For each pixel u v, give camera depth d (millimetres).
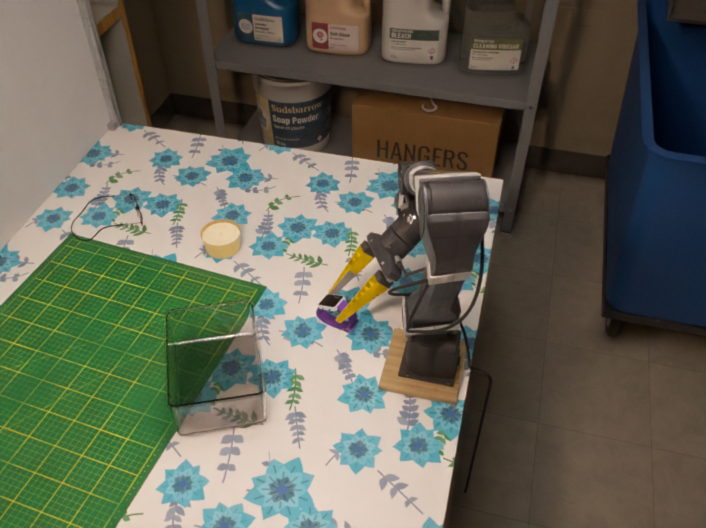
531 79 2139
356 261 1271
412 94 2283
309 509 1052
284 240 1473
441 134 2403
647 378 2109
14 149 1439
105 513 1046
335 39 2372
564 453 1931
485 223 890
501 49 2250
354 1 2332
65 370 1232
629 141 2067
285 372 1232
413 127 2412
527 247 2516
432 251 913
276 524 1036
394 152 2504
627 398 2058
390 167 1651
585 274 2419
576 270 2433
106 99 1720
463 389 1206
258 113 2918
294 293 1366
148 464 1103
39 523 1035
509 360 2158
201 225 1507
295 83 2452
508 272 2427
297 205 1554
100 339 1282
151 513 1048
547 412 2025
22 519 1039
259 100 2580
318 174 1633
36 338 1283
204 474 1093
